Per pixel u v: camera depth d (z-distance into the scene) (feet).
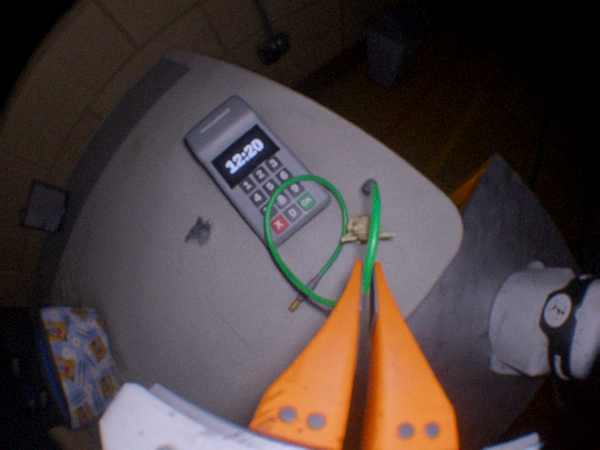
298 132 0.789
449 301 0.754
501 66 3.082
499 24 3.341
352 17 2.498
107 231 0.901
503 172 0.788
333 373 0.169
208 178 0.822
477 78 3.149
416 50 2.612
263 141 0.665
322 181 0.652
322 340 0.209
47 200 0.874
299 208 0.658
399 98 3.347
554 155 2.506
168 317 0.749
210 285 0.741
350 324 0.232
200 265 0.761
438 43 3.481
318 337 0.214
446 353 0.712
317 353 0.192
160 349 0.732
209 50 1.676
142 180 0.902
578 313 0.251
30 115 0.637
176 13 1.085
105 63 0.972
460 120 3.074
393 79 3.120
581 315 0.235
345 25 2.590
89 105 1.121
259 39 1.966
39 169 0.978
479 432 0.556
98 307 0.837
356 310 0.256
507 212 0.756
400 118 3.269
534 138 2.683
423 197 0.669
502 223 0.755
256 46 2.030
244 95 0.879
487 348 0.669
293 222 0.658
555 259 0.641
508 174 0.780
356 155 0.734
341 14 2.321
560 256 0.632
